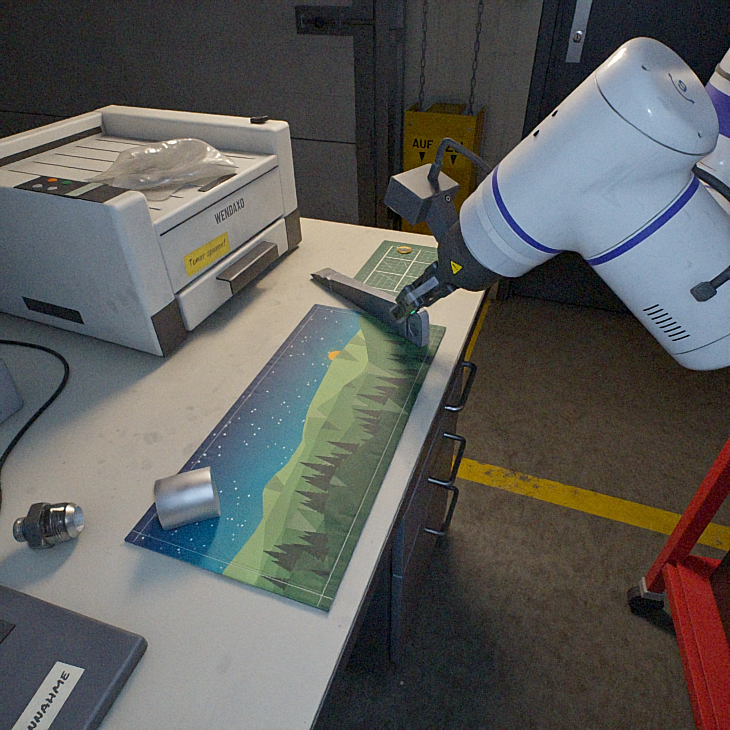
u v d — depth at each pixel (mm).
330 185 2057
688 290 401
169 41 1940
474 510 1370
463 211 494
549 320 2062
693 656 889
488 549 1280
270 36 1802
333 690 371
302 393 592
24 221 587
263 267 751
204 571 427
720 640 894
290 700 352
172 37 1928
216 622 394
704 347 421
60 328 693
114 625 394
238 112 2012
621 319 2055
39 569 431
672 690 1031
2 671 354
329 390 595
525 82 1684
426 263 834
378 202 1985
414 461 515
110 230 541
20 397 580
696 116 355
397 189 535
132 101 2150
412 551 870
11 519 469
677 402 1681
